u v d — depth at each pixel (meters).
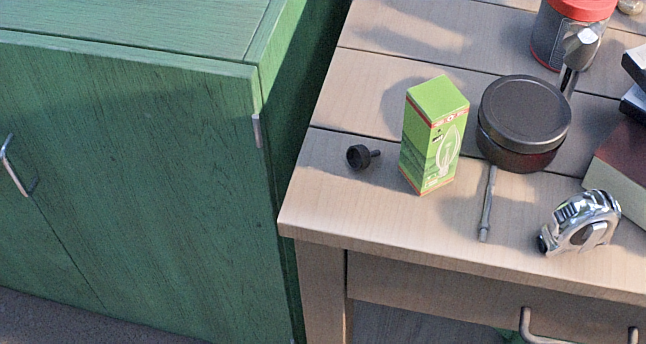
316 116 0.685
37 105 0.792
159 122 0.769
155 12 0.721
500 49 0.744
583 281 0.594
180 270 1.092
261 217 0.895
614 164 0.602
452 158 0.612
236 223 0.923
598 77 0.727
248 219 0.907
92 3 0.730
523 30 0.762
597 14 0.652
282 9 0.726
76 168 0.897
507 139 0.614
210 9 0.724
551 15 0.678
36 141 0.862
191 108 0.735
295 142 0.924
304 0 0.810
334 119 0.683
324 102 0.695
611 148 0.613
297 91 0.874
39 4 0.730
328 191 0.637
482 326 1.211
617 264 0.603
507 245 0.611
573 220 0.561
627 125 0.628
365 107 0.693
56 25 0.710
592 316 0.653
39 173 0.932
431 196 0.637
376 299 0.719
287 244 1.004
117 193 0.928
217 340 1.330
